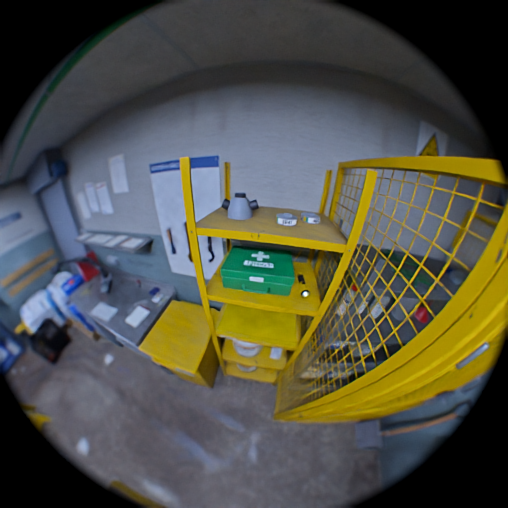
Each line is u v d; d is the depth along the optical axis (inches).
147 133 27.46
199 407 44.33
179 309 47.27
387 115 16.31
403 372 6.52
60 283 61.08
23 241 42.92
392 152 19.84
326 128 21.60
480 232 14.12
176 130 26.63
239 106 22.43
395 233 28.11
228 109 23.04
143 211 40.05
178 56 13.00
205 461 26.80
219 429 37.67
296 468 24.46
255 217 24.79
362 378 10.76
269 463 26.98
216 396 49.05
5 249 31.01
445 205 20.00
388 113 16.00
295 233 19.40
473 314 2.95
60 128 19.67
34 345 30.65
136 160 31.71
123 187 36.77
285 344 31.82
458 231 20.90
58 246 69.15
